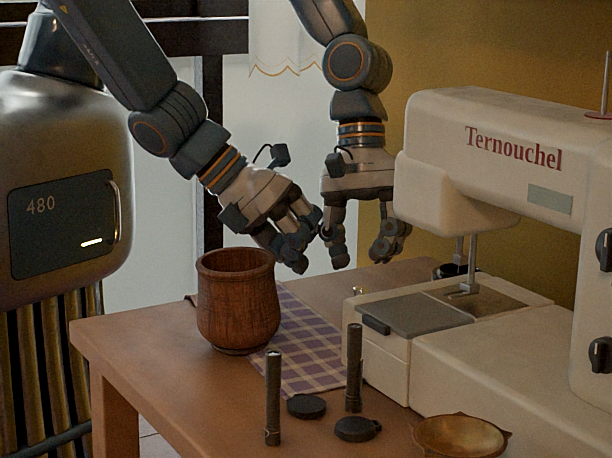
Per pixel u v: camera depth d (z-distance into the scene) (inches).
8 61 92.15
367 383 40.22
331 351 43.03
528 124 33.65
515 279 53.26
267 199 44.79
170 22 99.48
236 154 45.88
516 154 33.97
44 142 54.27
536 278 51.89
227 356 42.52
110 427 46.06
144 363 41.68
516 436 32.83
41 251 55.07
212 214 107.52
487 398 33.85
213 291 41.41
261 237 47.67
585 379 31.77
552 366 34.87
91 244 57.83
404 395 38.02
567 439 30.83
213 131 45.83
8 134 52.77
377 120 47.73
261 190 44.84
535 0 49.46
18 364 58.37
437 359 35.96
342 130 47.62
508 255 53.49
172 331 45.05
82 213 56.84
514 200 34.41
